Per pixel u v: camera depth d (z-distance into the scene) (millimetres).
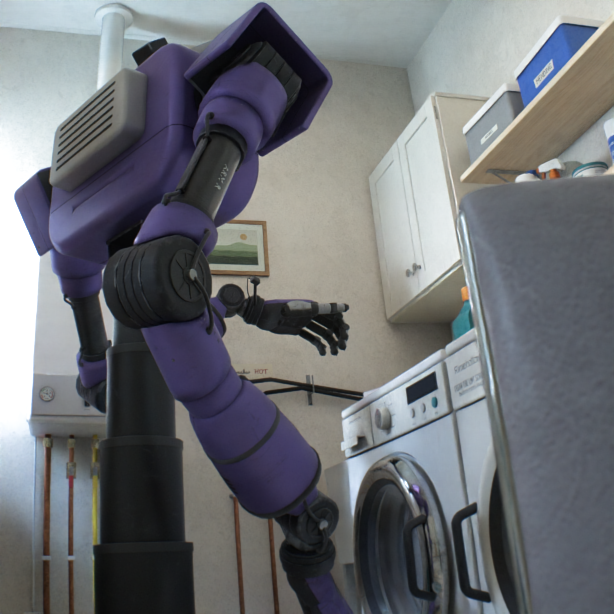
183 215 1090
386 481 1802
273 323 2302
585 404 281
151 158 1410
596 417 277
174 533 1227
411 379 1814
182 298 1012
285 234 3258
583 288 304
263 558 2568
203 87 1434
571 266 311
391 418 1878
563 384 289
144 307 1007
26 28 3383
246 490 1077
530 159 2616
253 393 1085
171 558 1189
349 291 3210
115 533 1202
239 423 1054
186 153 1391
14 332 2715
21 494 2439
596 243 314
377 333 3150
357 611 2557
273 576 2493
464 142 2866
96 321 1916
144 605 1130
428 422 1696
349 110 3689
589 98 2300
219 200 1184
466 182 2724
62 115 3223
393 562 1899
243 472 1063
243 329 2991
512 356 308
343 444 2106
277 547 2602
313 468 1121
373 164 3573
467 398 1533
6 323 2722
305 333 2381
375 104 3755
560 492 272
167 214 1089
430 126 2922
